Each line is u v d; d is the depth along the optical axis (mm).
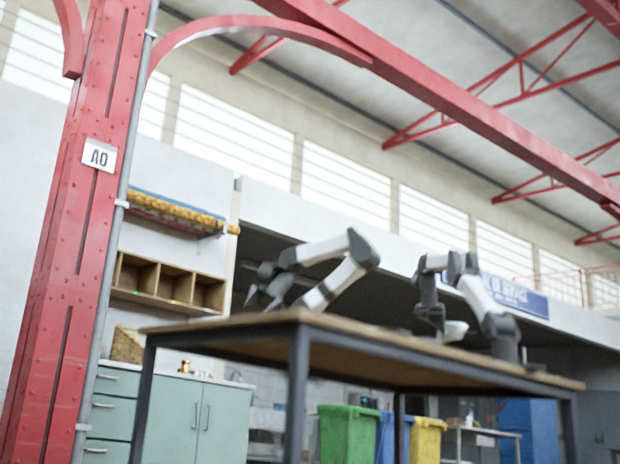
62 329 3169
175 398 4077
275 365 2022
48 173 4571
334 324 1307
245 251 7466
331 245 1906
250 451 9110
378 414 6291
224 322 1465
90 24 3919
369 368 1940
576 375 10550
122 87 3721
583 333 8793
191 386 4168
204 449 4117
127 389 3894
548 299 8431
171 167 5235
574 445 1798
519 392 1973
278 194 5896
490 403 11648
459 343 11850
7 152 4423
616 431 9439
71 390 3125
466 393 2121
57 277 3216
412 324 10596
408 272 6783
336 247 1893
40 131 4609
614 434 9449
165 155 5227
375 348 1395
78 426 3140
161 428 3970
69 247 3292
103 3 3812
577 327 8730
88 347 3228
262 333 1370
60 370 3120
